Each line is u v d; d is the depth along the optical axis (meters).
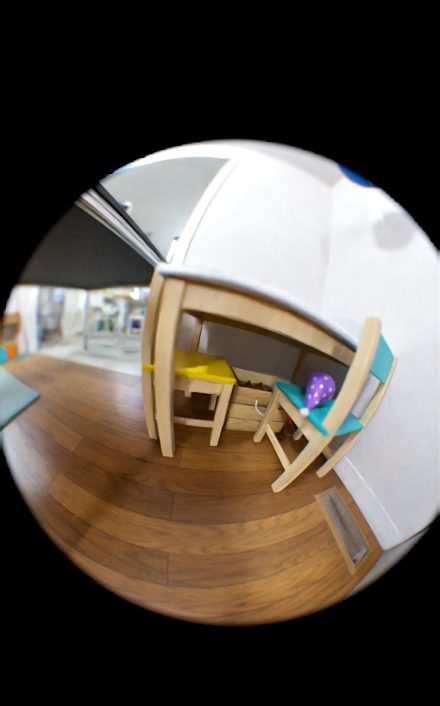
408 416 0.164
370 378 0.344
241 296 0.206
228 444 0.471
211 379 0.328
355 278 0.355
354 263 0.325
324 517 0.208
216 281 0.173
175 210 0.736
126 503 0.158
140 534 0.108
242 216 0.361
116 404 0.445
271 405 0.447
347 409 0.185
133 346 1.367
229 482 0.322
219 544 0.146
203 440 0.456
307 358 0.772
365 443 0.309
